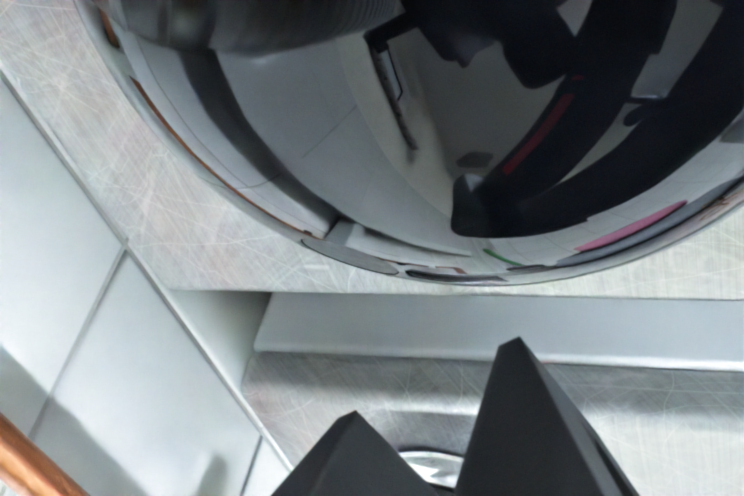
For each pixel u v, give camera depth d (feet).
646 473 1.110
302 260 0.945
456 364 1.136
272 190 0.345
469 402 1.101
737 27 0.277
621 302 1.123
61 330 1.193
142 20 0.319
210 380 1.515
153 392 1.374
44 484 1.005
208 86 0.316
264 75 0.299
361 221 0.339
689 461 1.066
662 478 1.110
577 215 0.322
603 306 1.126
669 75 0.281
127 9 0.322
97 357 1.258
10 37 0.798
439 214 0.323
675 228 0.350
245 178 0.348
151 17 0.314
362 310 1.228
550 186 0.308
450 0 0.266
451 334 1.164
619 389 1.053
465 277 0.374
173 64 0.321
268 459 1.694
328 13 0.277
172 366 1.418
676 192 0.322
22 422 1.130
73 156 0.906
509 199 0.313
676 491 1.127
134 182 0.912
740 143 0.312
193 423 1.470
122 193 0.931
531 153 0.296
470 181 0.307
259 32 0.290
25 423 1.134
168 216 0.942
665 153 0.303
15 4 0.766
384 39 0.276
